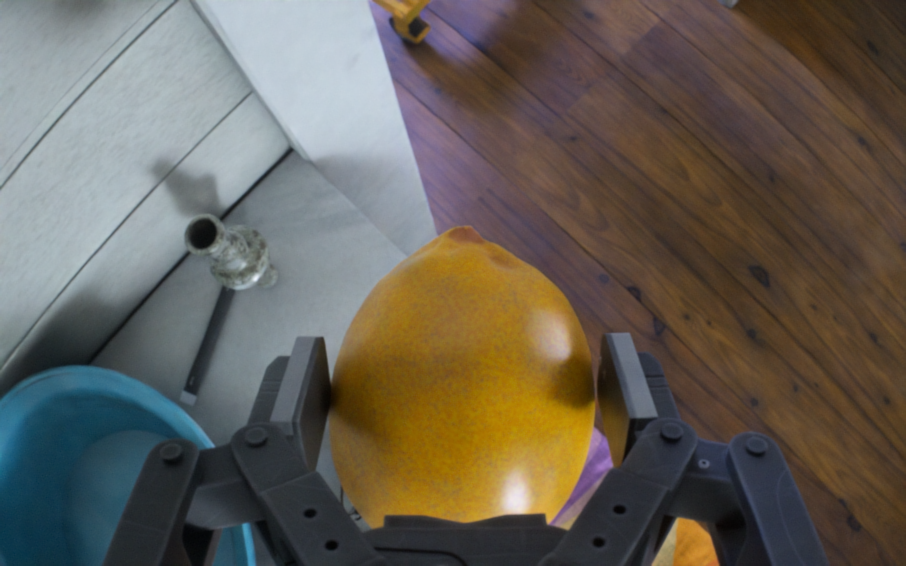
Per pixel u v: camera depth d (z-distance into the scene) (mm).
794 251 1442
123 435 502
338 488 497
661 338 1421
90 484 496
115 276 473
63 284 425
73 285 436
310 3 388
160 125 396
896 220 1445
